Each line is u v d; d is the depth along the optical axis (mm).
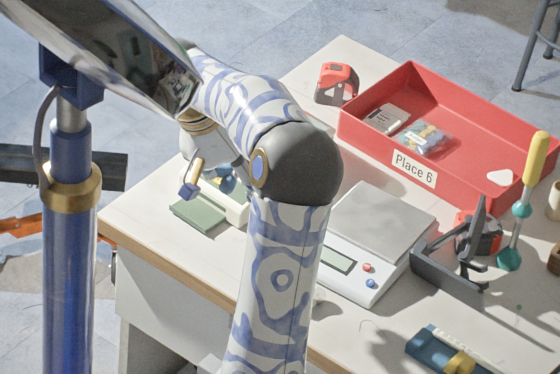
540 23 3890
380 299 2085
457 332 2052
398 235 2134
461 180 2214
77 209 1405
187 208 2172
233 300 2060
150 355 2410
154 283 2176
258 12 4191
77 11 1140
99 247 3414
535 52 4177
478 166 2324
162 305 2190
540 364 2023
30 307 3252
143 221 2158
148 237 2133
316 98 2402
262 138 1546
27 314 3236
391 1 4300
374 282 2071
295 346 1572
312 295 1576
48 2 1136
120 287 2233
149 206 2183
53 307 1494
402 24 4217
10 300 3262
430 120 2401
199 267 2098
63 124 1360
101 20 1148
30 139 3677
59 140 1366
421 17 4253
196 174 1897
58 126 1366
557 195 2218
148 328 2240
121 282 2225
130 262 2187
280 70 3996
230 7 4196
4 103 3773
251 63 4007
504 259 2147
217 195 2165
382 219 2156
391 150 2280
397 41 4152
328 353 1998
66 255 1444
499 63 4120
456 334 2049
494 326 2068
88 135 1373
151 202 2190
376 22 4212
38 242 3407
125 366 2360
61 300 1484
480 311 2079
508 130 2365
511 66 4115
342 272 2086
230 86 1631
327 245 2117
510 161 2341
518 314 2091
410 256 2091
